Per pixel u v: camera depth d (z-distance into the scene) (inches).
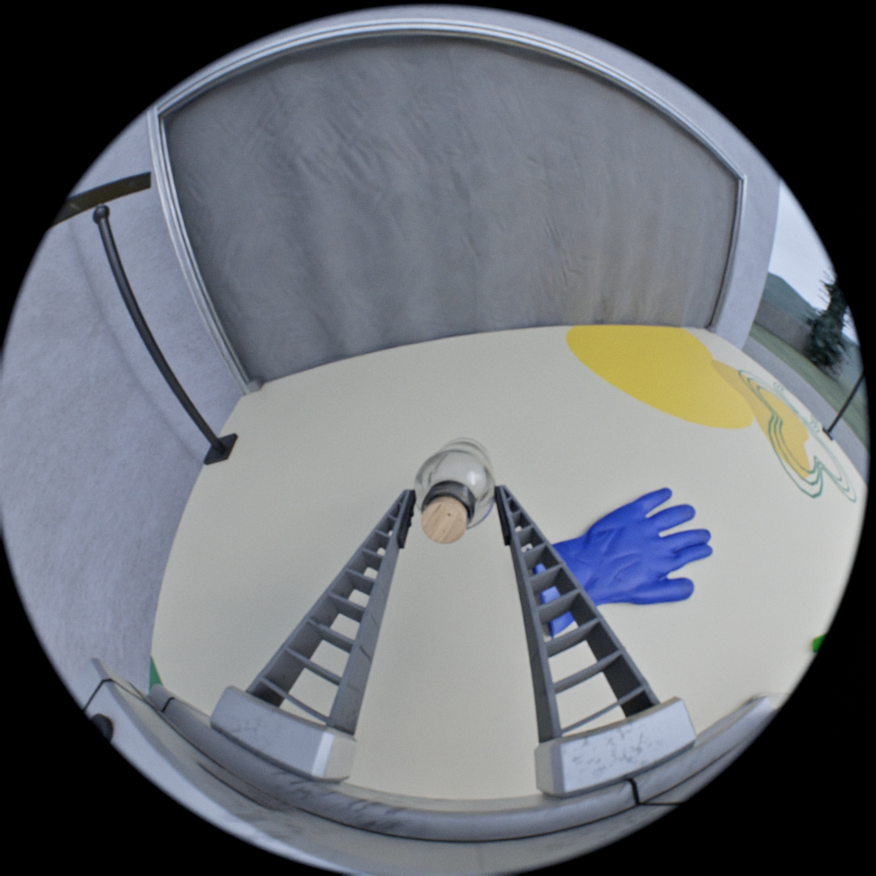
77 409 9.07
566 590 2.22
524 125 8.72
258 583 8.00
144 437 19.07
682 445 10.15
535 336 20.44
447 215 14.38
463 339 20.91
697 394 13.03
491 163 11.20
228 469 12.93
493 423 13.05
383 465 11.88
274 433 14.78
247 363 19.11
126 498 14.89
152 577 15.31
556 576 2.39
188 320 16.98
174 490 23.08
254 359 18.83
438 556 8.56
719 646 3.40
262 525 10.00
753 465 7.82
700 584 5.40
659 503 7.99
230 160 6.94
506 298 19.68
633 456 10.30
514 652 5.88
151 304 13.82
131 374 16.94
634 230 14.92
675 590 5.33
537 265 18.25
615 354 17.55
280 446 13.78
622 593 6.04
